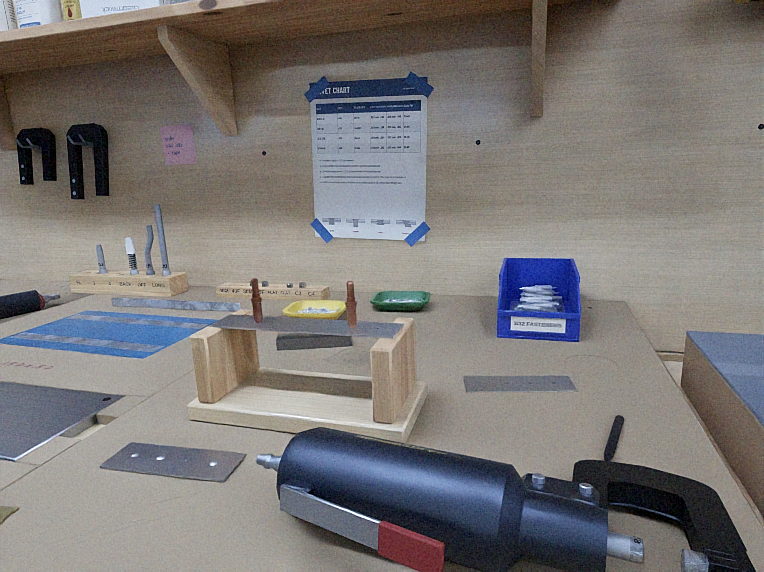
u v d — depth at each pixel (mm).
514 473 299
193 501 377
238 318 521
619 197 809
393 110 878
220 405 489
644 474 356
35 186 1155
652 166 785
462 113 848
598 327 713
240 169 993
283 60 915
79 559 325
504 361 609
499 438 444
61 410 532
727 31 718
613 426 443
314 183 953
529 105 815
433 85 851
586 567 269
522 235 867
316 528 344
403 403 469
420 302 811
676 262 808
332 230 965
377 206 928
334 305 838
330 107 909
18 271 1235
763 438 477
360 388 512
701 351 657
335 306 838
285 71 919
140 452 441
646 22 743
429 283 937
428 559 256
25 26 909
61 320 860
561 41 780
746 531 324
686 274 808
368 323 486
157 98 1009
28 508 377
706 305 810
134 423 498
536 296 750
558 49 784
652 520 338
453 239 904
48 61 995
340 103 902
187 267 1087
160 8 745
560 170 825
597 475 350
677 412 474
